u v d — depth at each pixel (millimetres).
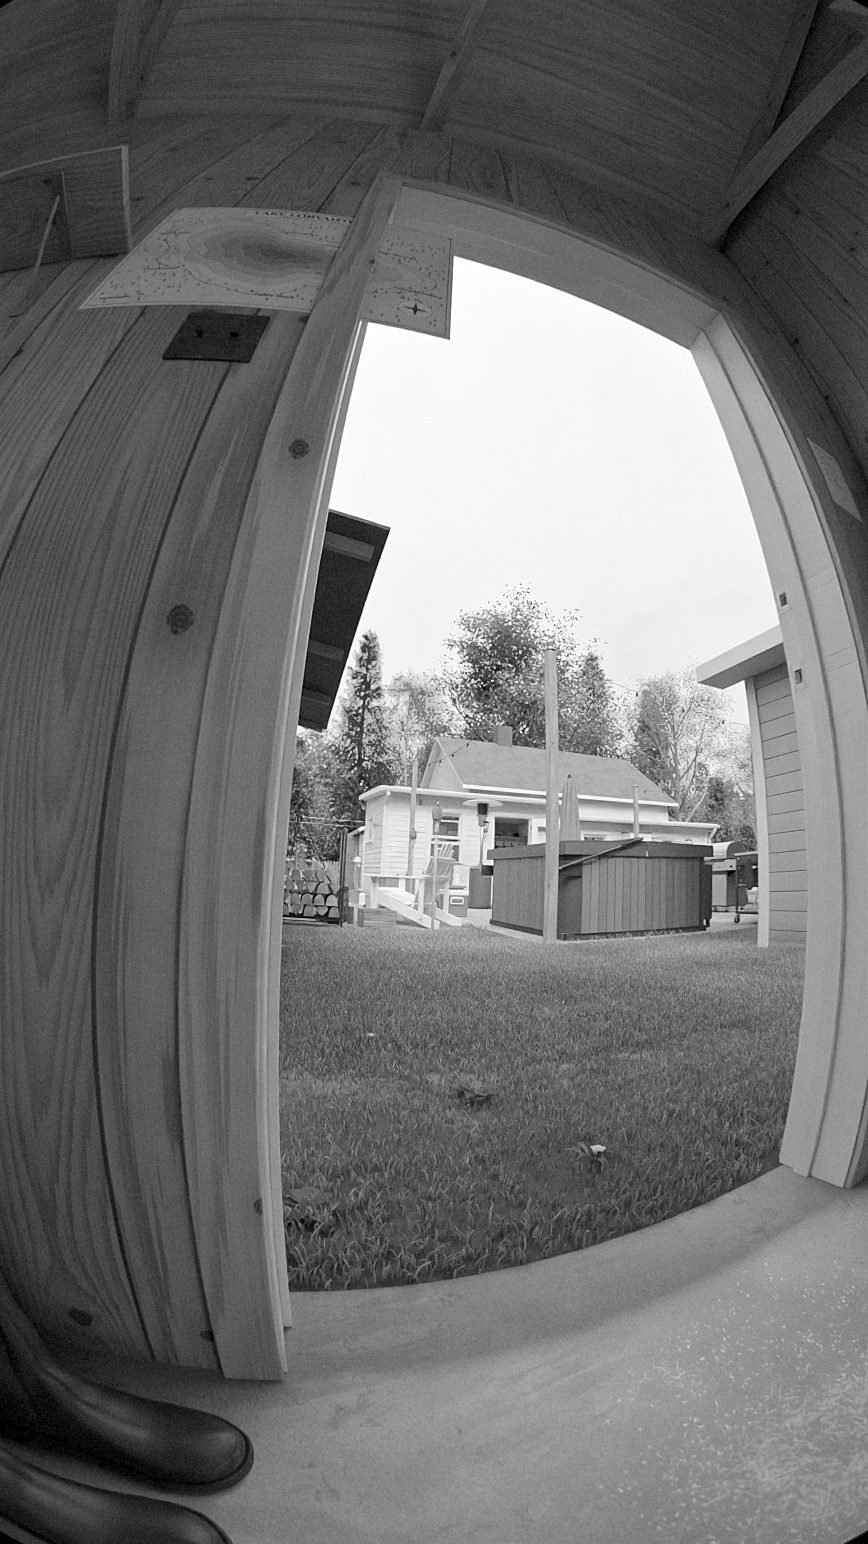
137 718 392
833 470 869
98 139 544
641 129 835
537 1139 908
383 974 2712
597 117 819
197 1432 148
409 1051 1493
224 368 477
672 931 4587
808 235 812
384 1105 1087
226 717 399
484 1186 724
